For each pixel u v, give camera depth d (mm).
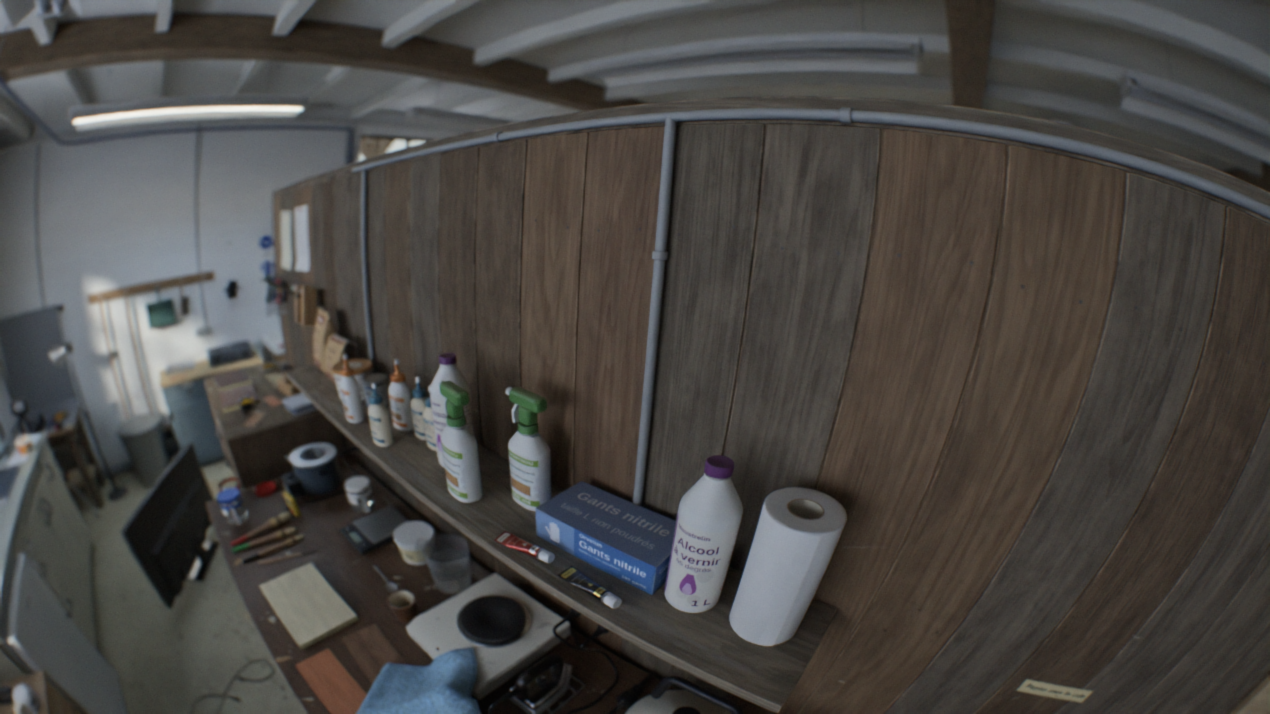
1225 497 237
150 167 2021
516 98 3378
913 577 529
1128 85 738
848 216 490
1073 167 319
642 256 672
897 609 550
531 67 2505
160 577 1341
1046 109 1552
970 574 478
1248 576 191
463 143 825
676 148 595
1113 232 309
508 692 780
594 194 695
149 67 1235
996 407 434
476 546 1234
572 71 2510
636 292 694
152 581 1271
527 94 2659
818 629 566
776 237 549
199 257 2594
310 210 1497
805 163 502
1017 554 435
